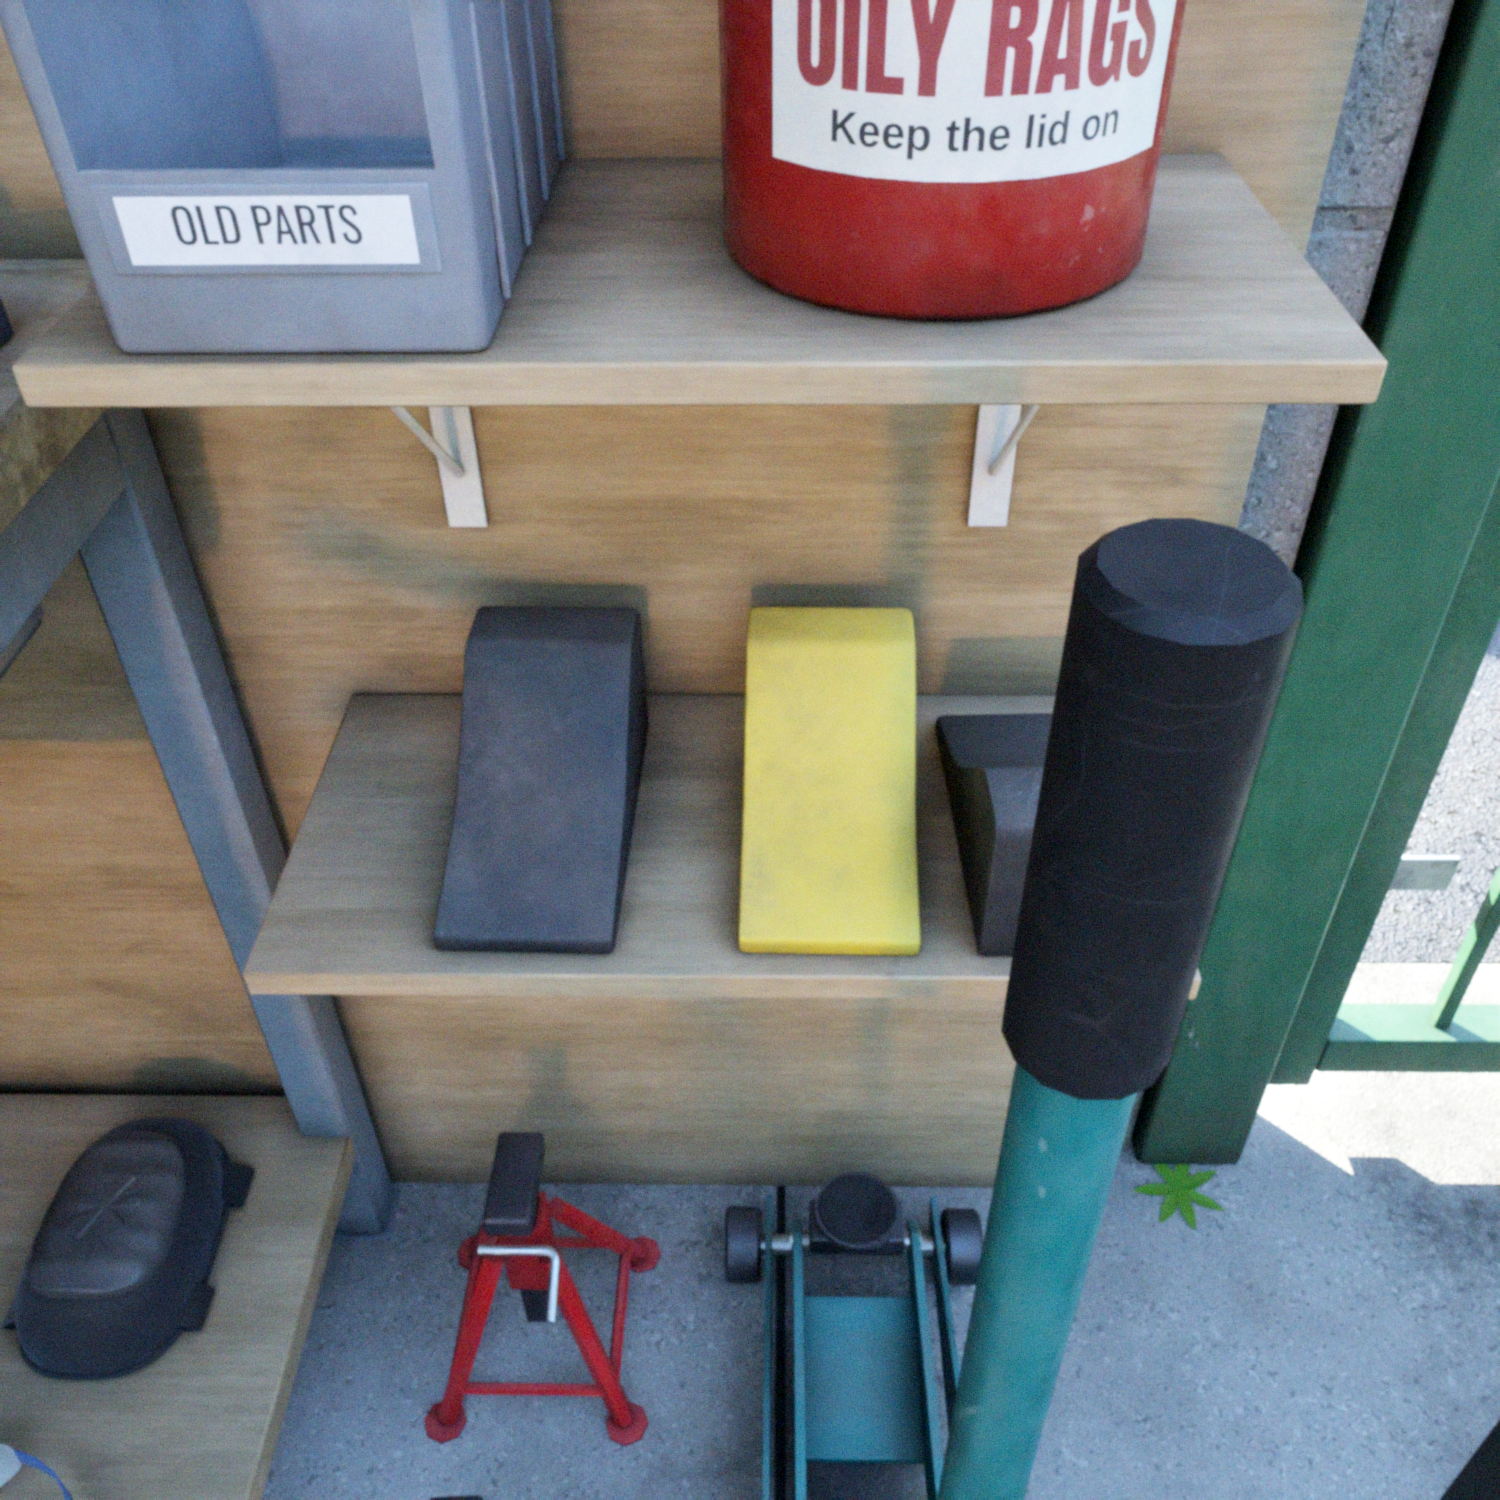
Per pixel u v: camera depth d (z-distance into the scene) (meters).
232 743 0.920
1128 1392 1.161
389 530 0.855
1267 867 1.065
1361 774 1.002
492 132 0.520
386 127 0.684
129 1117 1.196
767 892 0.759
